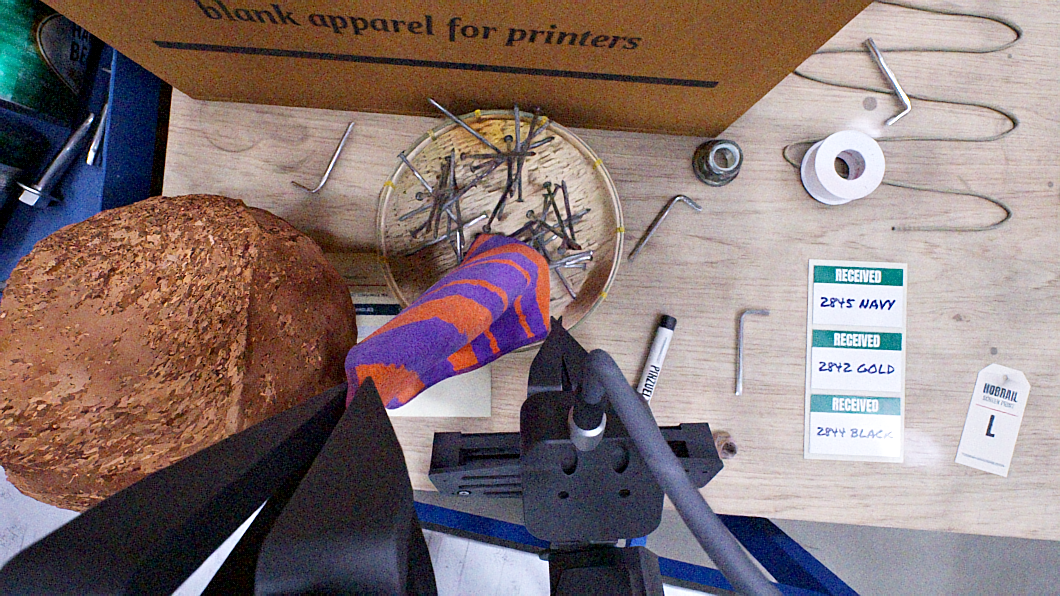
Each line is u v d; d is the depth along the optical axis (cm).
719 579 41.6
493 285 23.0
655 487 13.5
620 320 35.9
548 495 13.7
